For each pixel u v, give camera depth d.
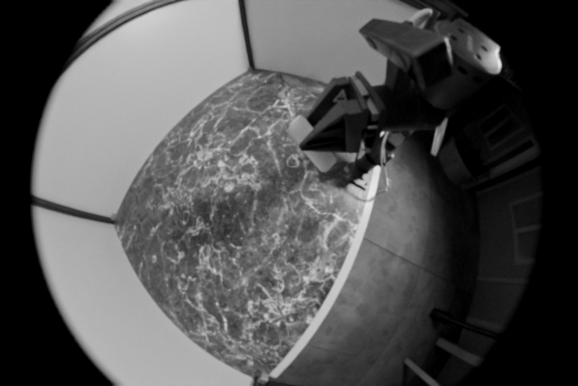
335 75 0.569
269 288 0.291
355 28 0.283
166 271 0.283
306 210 0.367
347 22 0.272
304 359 0.702
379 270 1.042
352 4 0.181
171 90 0.386
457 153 1.123
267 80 0.643
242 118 0.505
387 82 0.086
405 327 0.730
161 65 0.261
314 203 0.375
